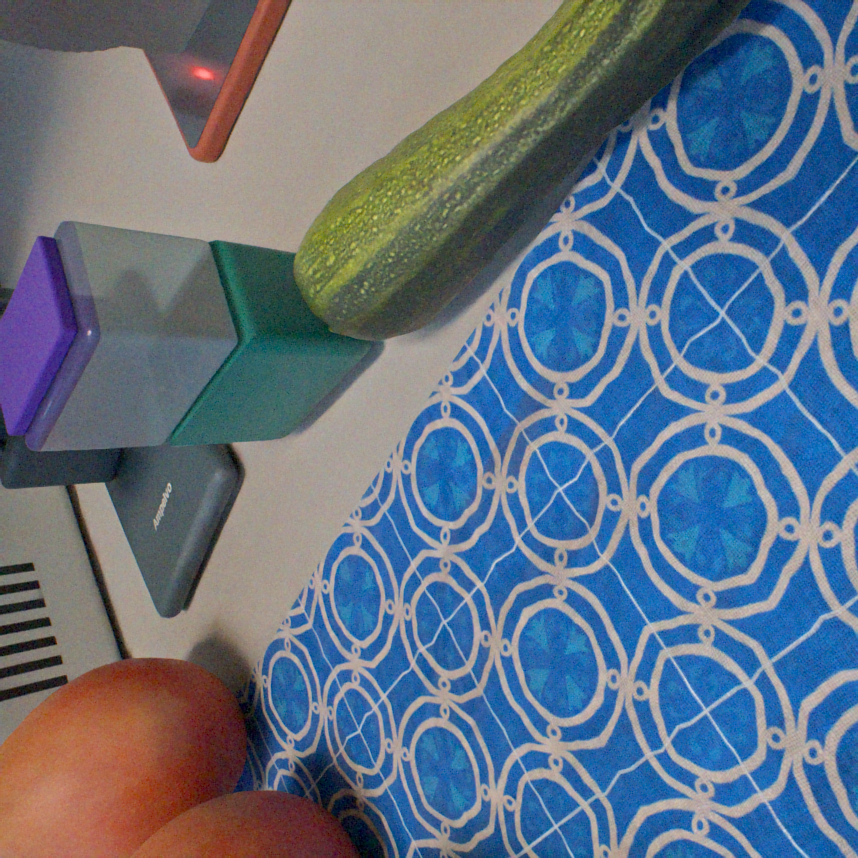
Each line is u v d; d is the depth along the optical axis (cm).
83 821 25.1
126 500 35.4
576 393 19.8
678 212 17.6
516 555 21.4
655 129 17.9
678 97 17.5
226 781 28.8
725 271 17.0
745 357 16.8
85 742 25.5
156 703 27.1
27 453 32.1
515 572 21.5
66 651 37.6
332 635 27.3
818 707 16.2
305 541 28.3
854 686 15.7
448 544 23.2
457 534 22.9
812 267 15.8
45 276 18.4
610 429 19.2
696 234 17.4
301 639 28.6
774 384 16.4
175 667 29.1
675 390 17.9
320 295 20.3
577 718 20.4
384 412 25.1
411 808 25.0
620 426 19.0
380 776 25.9
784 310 16.2
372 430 25.5
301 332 22.4
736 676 17.4
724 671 17.5
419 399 23.9
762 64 16.2
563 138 17.1
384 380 25.0
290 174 27.7
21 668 36.0
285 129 27.8
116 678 27.5
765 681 16.9
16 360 20.1
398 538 24.7
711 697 17.8
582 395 19.7
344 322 20.8
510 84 16.7
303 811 25.0
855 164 15.1
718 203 17.0
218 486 30.1
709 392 17.4
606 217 18.9
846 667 15.8
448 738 23.6
